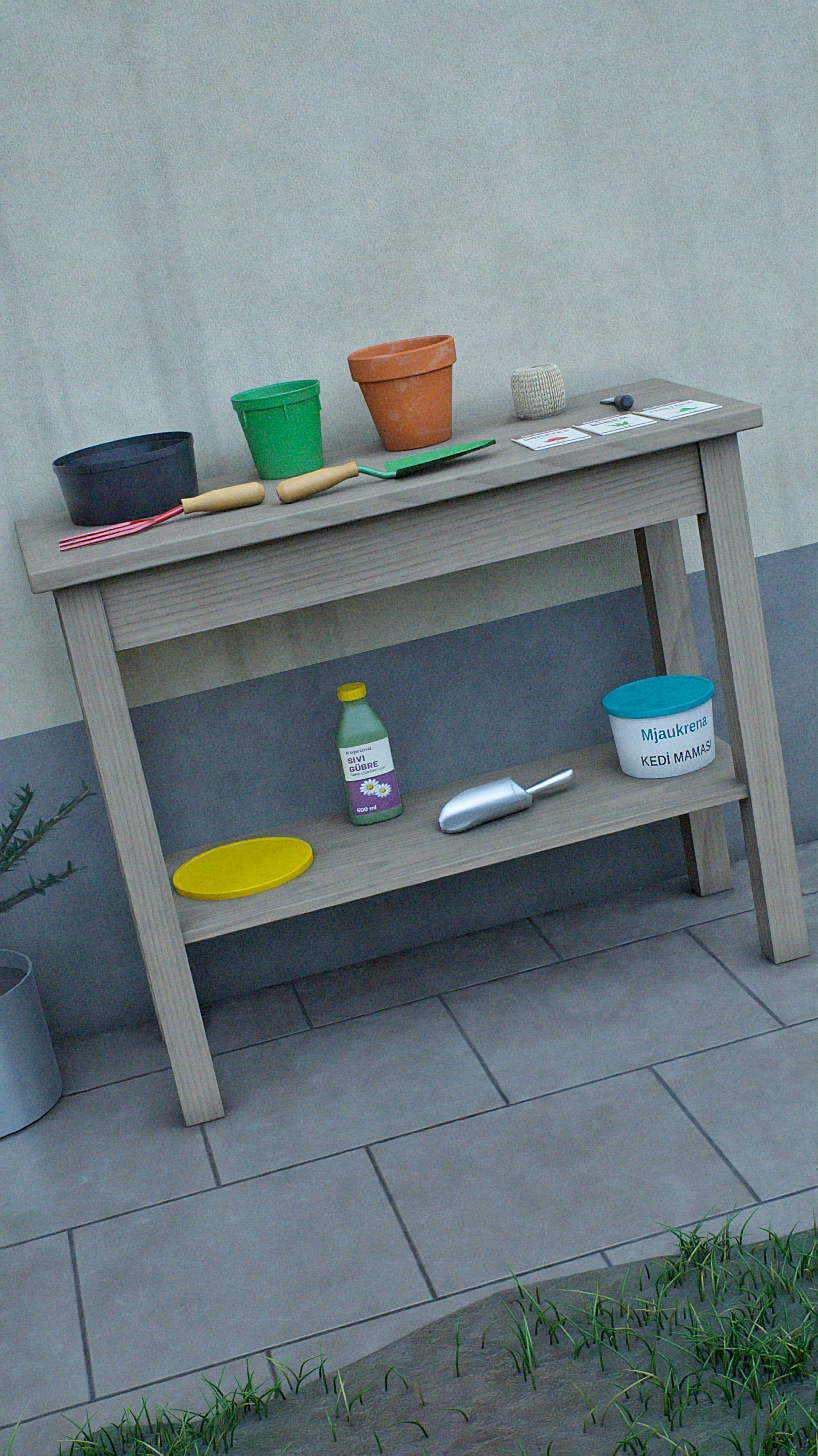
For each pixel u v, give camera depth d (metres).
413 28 2.979
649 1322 2.241
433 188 3.043
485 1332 2.243
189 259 2.991
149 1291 2.498
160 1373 2.328
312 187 3.004
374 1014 3.128
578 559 3.238
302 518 2.675
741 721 2.919
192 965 3.266
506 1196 2.553
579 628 3.267
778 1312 2.187
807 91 3.131
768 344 3.218
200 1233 2.606
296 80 2.961
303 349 3.060
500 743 3.287
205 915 2.871
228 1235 2.588
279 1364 2.301
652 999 2.999
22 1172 2.853
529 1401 2.147
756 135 3.130
